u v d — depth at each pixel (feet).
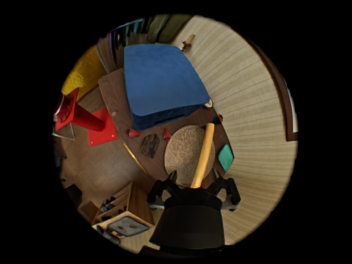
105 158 2.441
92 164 2.117
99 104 2.409
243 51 0.291
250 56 0.275
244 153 1.095
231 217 0.729
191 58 0.842
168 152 0.787
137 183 2.865
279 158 0.452
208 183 1.010
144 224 1.171
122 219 0.975
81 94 1.053
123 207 1.481
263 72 0.281
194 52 0.728
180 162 0.827
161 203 0.303
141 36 0.867
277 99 0.295
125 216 1.044
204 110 1.072
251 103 0.640
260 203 0.512
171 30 0.412
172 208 0.200
